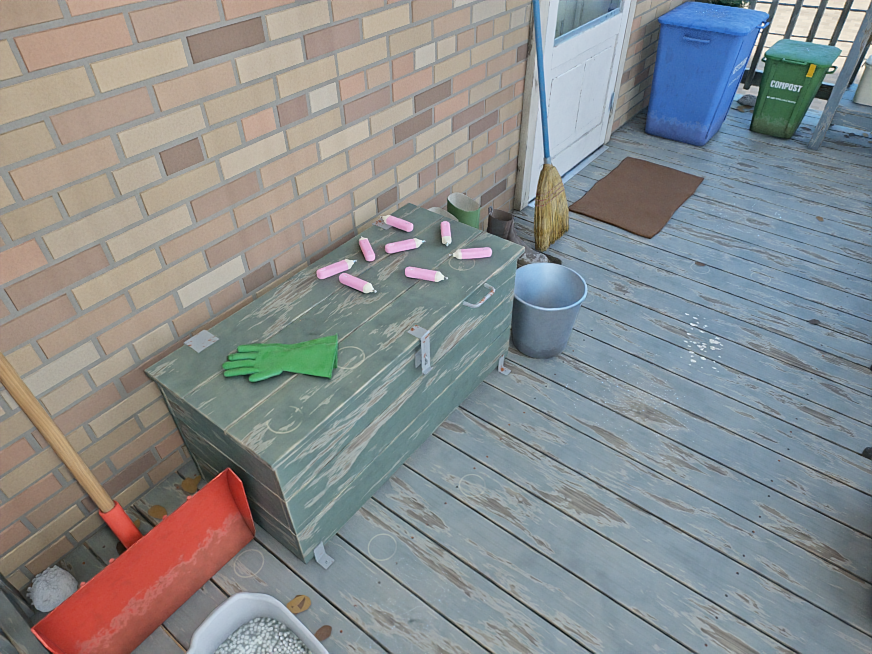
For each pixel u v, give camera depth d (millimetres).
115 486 1561
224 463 1410
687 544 1524
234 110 1392
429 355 1492
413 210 1876
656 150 3267
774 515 1585
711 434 1790
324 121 1631
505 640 1353
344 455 1393
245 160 1474
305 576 1469
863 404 1875
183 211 1392
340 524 1520
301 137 1588
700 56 3020
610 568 1478
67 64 1080
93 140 1169
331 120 1650
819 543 1524
